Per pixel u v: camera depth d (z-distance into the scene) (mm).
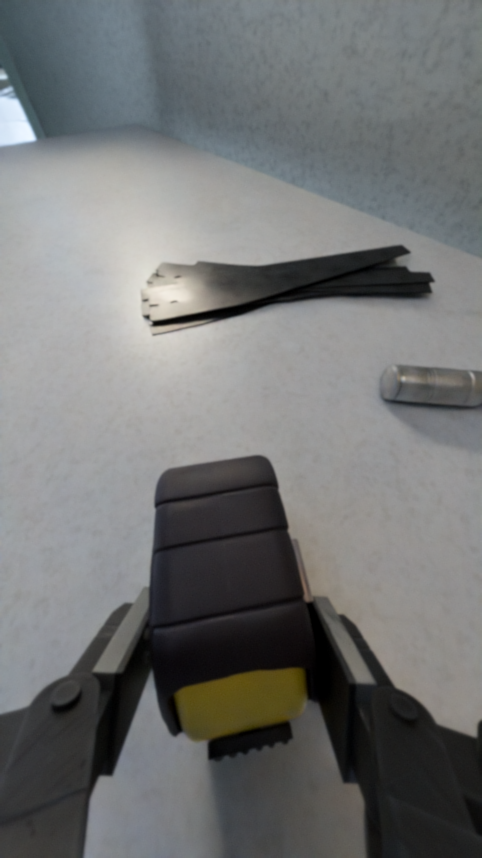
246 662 67
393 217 461
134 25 648
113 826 102
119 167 513
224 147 642
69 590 143
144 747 113
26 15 978
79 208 410
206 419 202
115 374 227
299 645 69
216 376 225
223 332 256
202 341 249
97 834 101
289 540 81
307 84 450
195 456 186
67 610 138
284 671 71
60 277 307
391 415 204
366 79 393
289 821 103
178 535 79
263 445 190
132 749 113
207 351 242
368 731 55
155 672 68
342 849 99
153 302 271
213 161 533
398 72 366
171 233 366
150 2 584
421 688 123
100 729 54
